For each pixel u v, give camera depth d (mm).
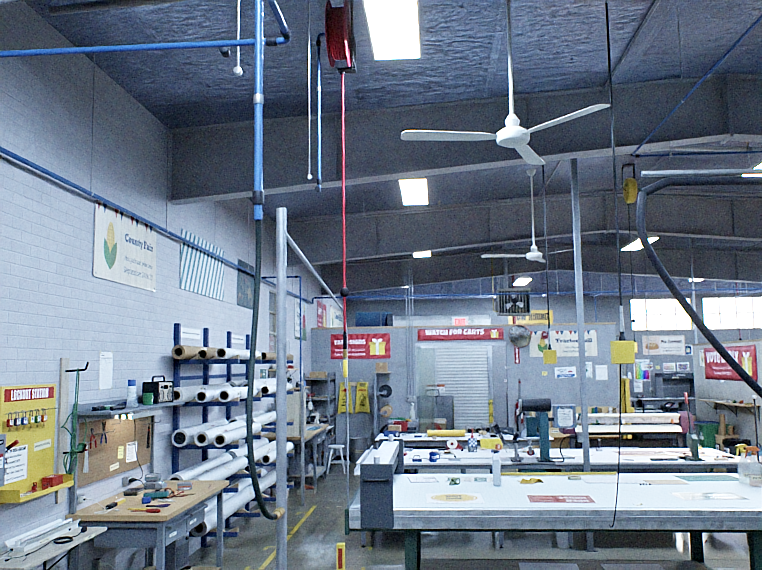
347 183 7035
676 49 6101
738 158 9315
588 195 11504
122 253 5932
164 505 5193
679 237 14824
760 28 5814
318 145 4486
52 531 4405
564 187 10836
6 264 4340
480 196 11009
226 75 5937
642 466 7510
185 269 7429
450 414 19862
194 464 7614
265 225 11080
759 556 4861
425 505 5021
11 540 4203
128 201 6102
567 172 9955
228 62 5697
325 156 7032
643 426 10041
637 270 16144
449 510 4888
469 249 16135
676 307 20021
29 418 4471
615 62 6278
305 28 5232
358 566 6921
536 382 14500
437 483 5939
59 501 4847
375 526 4870
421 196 8535
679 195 11373
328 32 4420
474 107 6970
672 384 19662
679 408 19627
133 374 6128
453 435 10034
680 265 16085
